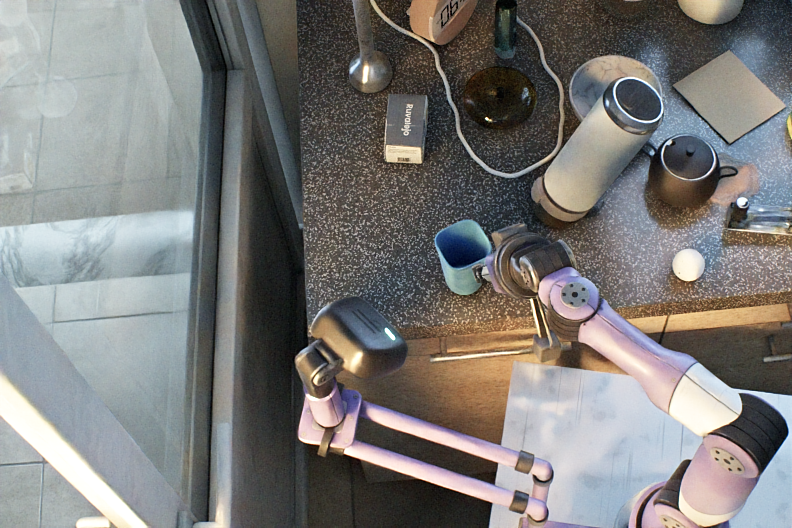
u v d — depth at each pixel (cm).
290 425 234.1
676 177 153.6
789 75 168.3
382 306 155.3
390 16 179.1
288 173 234.6
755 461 101.0
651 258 155.6
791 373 189.1
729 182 160.2
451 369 177.0
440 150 166.5
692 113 166.3
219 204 176.2
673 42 172.7
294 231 240.0
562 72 171.5
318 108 171.7
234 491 157.6
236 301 169.2
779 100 165.9
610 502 146.5
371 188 164.3
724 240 156.1
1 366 78.0
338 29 178.6
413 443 205.5
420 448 208.1
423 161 165.8
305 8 181.2
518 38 175.1
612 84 139.9
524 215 160.3
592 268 155.6
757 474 102.1
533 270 110.0
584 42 173.9
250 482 184.6
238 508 159.6
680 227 157.5
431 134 167.9
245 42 191.1
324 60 175.9
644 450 149.4
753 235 156.1
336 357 109.0
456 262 156.3
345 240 160.6
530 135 166.5
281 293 233.6
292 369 241.3
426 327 153.7
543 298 110.0
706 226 157.3
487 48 174.7
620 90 139.2
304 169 166.7
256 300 202.5
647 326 168.1
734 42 171.9
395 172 165.3
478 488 118.7
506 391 186.5
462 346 169.7
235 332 166.8
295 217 243.0
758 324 170.4
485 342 169.0
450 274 149.0
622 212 159.4
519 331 166.5
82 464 95.3
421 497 234.3
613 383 154.2
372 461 119.7
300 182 237.8
